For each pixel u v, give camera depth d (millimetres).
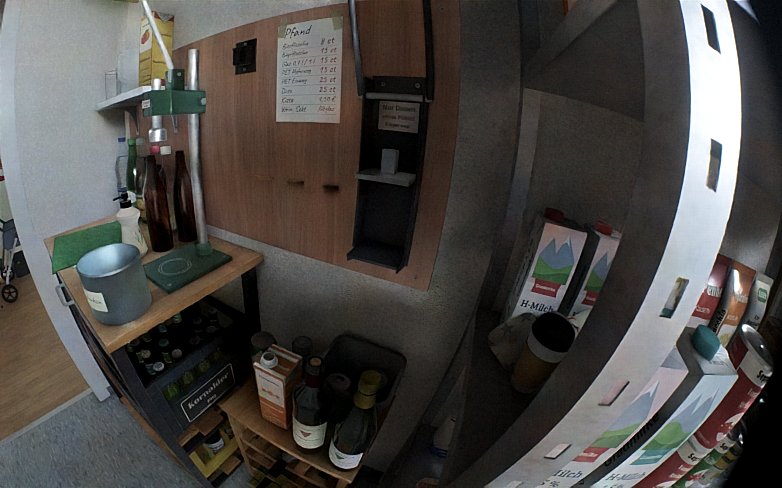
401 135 441
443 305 501
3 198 1630
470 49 345
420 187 449
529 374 245
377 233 519
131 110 846
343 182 530
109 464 694
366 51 426
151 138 487
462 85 374
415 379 585
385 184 483
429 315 523
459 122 396
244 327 793
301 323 730
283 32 492
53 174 752
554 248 287
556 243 284
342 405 501
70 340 866
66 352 1220
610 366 55
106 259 481
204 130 695
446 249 470
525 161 349
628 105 176
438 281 495
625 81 124
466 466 187
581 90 216
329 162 533
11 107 535
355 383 653
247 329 781
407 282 517
